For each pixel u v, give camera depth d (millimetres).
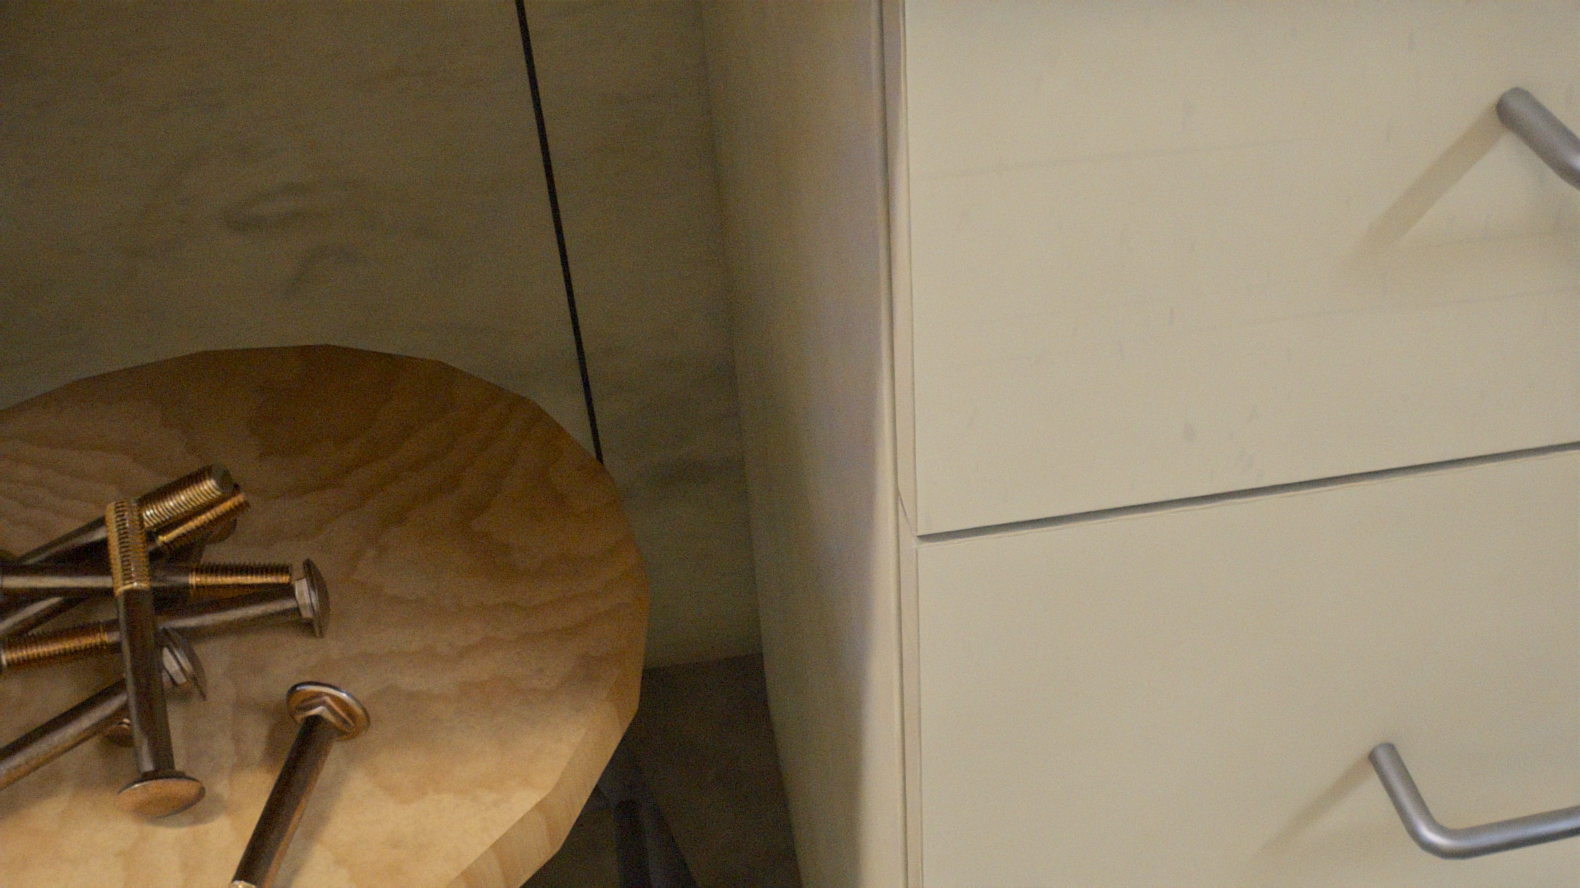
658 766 1109
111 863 466
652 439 1065
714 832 1063
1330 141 334
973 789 432
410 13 880
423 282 976
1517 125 327
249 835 473
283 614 524
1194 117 326
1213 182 336
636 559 561
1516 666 436
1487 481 395
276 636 538
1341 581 407
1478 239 353
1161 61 318
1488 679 437
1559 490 400
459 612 542
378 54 891
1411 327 364
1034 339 352
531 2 887
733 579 1142
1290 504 390
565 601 543
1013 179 329
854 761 572
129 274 944
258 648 534
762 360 755
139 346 973
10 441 632
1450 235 351
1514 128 329
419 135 922
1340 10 317
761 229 662
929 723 415
